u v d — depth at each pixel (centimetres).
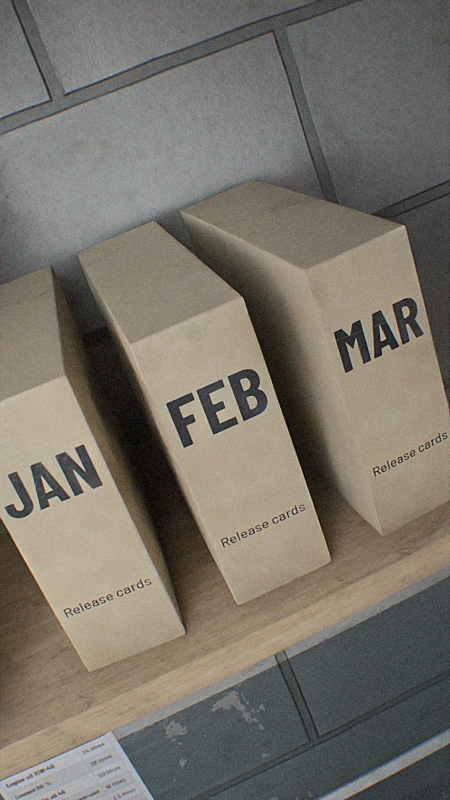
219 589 58.4
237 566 55.0
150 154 71.7
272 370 65.2
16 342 54.2
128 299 54.3
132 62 68.5
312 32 71.9
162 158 72.1
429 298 84.9
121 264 61.6
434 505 58.2
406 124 77.5
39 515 49.6
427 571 56.1
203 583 59.5
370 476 55.3
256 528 54.3
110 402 73.1
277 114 73.7
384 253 50.2
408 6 73.5
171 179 73.0
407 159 78.8
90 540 51.0
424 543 55.6
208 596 58.1
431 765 111.7
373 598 55.5
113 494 50.1
